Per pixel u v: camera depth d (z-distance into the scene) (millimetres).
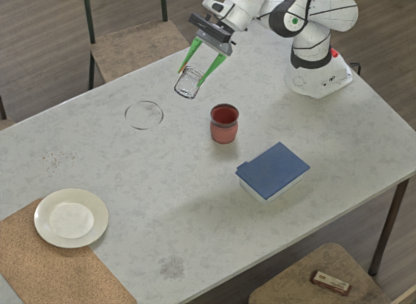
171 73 2841
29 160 2600
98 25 4041
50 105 3721
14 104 3719
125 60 3276
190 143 2660
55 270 2359
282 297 2662
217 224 2478
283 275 2712
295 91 2803
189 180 2572
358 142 2683
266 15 2318
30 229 2440
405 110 3765
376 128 2721
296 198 2543
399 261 3278
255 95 2792
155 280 2356
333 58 2771
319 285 2680
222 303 3147
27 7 4112
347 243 3325
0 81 3802
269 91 2804
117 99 2764
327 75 2769
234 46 2929
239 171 2521
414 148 2675
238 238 2450
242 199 2535
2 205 2493
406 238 3345
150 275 2366
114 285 2337
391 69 3920
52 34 3997
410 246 3322
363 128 2719
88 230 2440
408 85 3861
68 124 2693
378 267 3202
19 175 2563
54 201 2485
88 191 2511
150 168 2596
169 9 4122
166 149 2643
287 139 2681
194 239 2444
